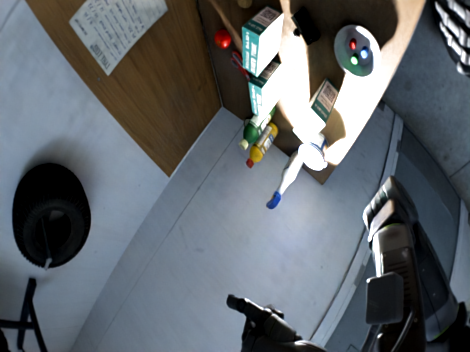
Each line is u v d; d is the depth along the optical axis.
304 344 0.141
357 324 0.647
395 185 0.224
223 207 0.961
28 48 0.209
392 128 0.909
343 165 0.911
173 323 0.809
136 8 0.421
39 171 0.339
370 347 0.076
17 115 0.250
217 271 0.865
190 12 0.588
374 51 0.273
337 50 0.342
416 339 0.064
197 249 0.915
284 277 0.802
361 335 0.620
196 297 0.839
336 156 0.634
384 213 0.216
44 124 0.349
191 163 1.075
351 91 0.407
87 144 0.526
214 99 1.008
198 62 0.769
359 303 0.680
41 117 0.331
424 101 0.665
